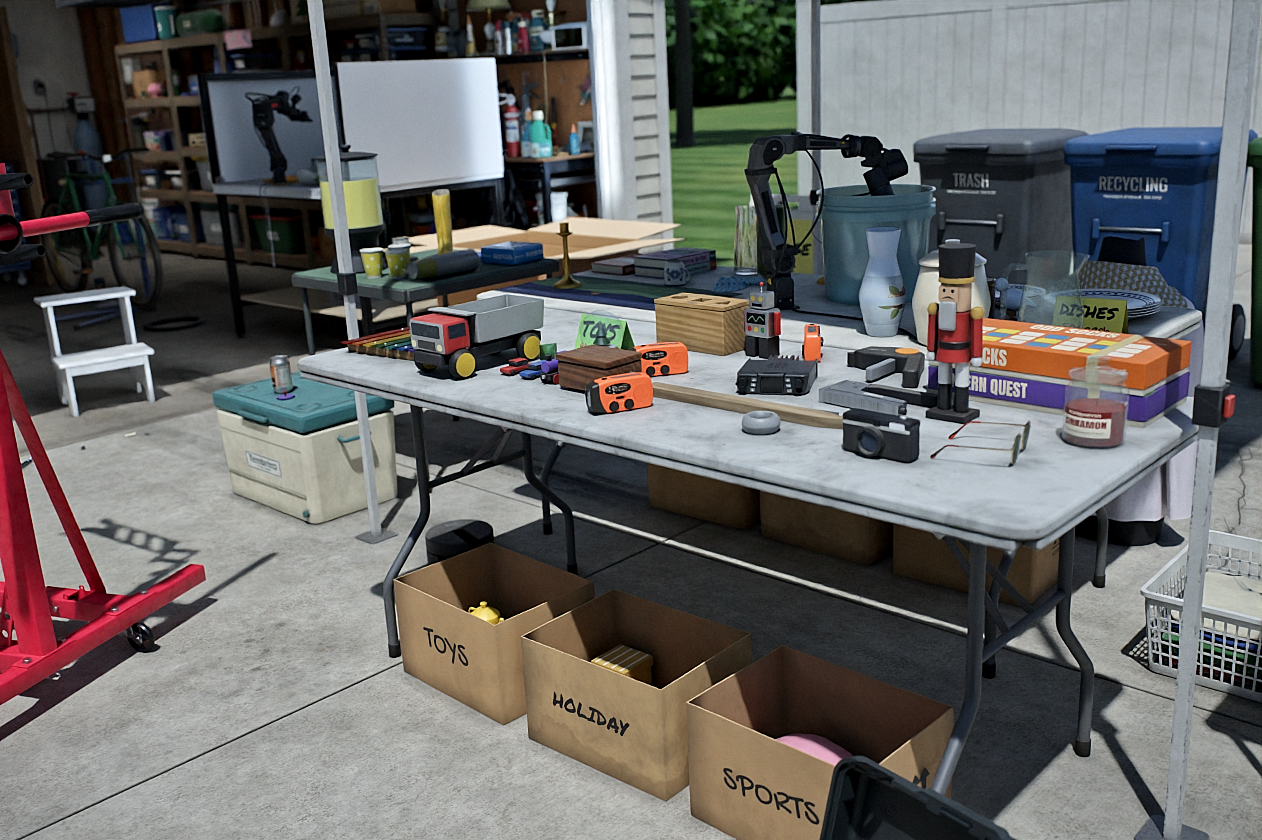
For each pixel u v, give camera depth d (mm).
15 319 7791
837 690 2274
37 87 11670
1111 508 3300
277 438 3819
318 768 2441
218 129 6571
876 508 1729
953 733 1916
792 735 2248
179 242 10570
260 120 5971
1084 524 3387
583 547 3521
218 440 4810
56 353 5359
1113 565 3213
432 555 3421
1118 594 3040
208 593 3330
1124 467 1778
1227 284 1797
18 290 9020
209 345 6663
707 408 2199
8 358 6589
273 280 8876
